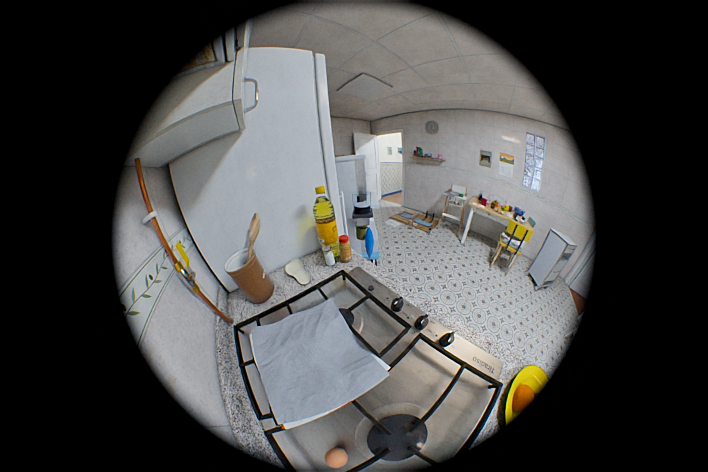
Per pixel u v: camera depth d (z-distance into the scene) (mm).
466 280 1269
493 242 1758
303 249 573
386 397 133
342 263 522
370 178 3578
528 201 941
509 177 1139
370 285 405
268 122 284
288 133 347
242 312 316
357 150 2939
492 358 116
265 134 300
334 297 383
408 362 196
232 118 149
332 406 104
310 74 249
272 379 133
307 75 247
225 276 364
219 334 192
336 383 146
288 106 291
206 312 201
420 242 2082
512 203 1253
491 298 931
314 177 485
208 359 100
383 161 3913
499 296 898
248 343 224
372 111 2205
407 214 3031
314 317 281
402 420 72
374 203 1398
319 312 295
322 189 432
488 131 1071
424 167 2570
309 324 261
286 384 132
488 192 1625
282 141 349
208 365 87
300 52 156
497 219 1229
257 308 340
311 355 197
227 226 332
